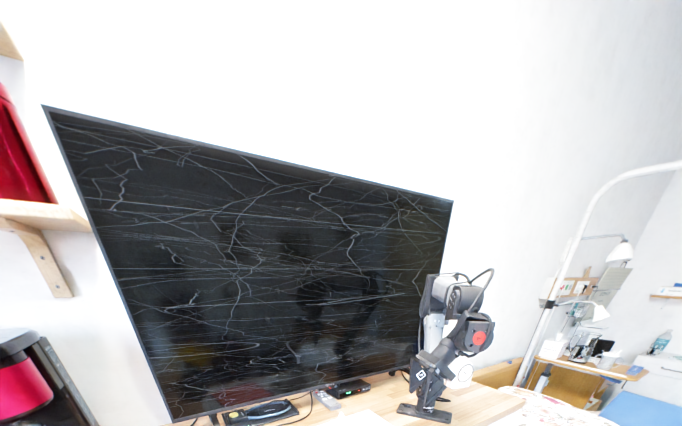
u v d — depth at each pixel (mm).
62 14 427
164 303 561
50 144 476
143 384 731
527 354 1758
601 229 1824
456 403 963
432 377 602
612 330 2609
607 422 1138
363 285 812
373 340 940
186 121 553
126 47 474
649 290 2341
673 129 1734
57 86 454
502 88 919
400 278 878
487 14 781
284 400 954
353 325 861
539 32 899
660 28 1221
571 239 1621
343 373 933
